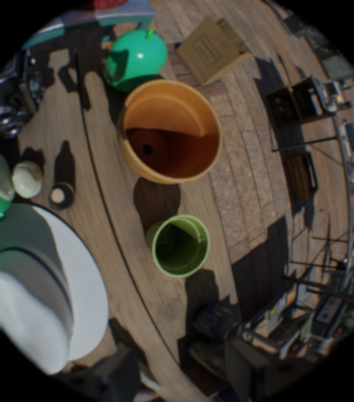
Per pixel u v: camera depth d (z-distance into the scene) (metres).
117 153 0.330
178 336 0.373
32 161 0.259
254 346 0.061
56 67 0.265
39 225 0.262
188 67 0.748
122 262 0.329
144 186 0.352
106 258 0.316
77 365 0.266
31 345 0.149
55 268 0.261
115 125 0.328
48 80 0.261
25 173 0.216
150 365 0.337
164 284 0.363
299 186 1.751
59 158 0.283
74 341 0.267
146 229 0.351
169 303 0.366
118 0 0.297
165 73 0.375
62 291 0.237
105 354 0.294
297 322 1.677
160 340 0.353
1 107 0.144
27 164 0.227
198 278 0.398
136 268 0.340
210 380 0.306
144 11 0.345
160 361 0.349
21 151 0.248
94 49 0.299
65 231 0.281
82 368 0.263
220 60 0.612
